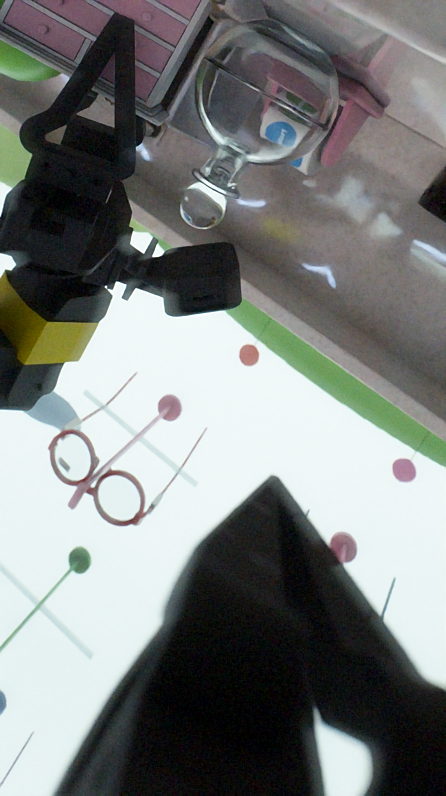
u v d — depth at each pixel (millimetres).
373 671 77
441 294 521
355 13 168
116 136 251
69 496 614
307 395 550
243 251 563
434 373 520
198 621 68
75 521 611
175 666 65
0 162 653
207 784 58
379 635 94
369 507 530
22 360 283
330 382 544
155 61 273
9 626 628
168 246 594
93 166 249
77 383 617
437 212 435
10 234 222
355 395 537
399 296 531
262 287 496
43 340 285
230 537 99
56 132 590
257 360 564
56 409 622
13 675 624
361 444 534
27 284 292
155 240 335
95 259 246
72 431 459
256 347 564
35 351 284
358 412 536
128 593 591
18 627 509
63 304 289
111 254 295
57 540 616
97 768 62
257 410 562
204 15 288
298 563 108
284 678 68
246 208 574
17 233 223
